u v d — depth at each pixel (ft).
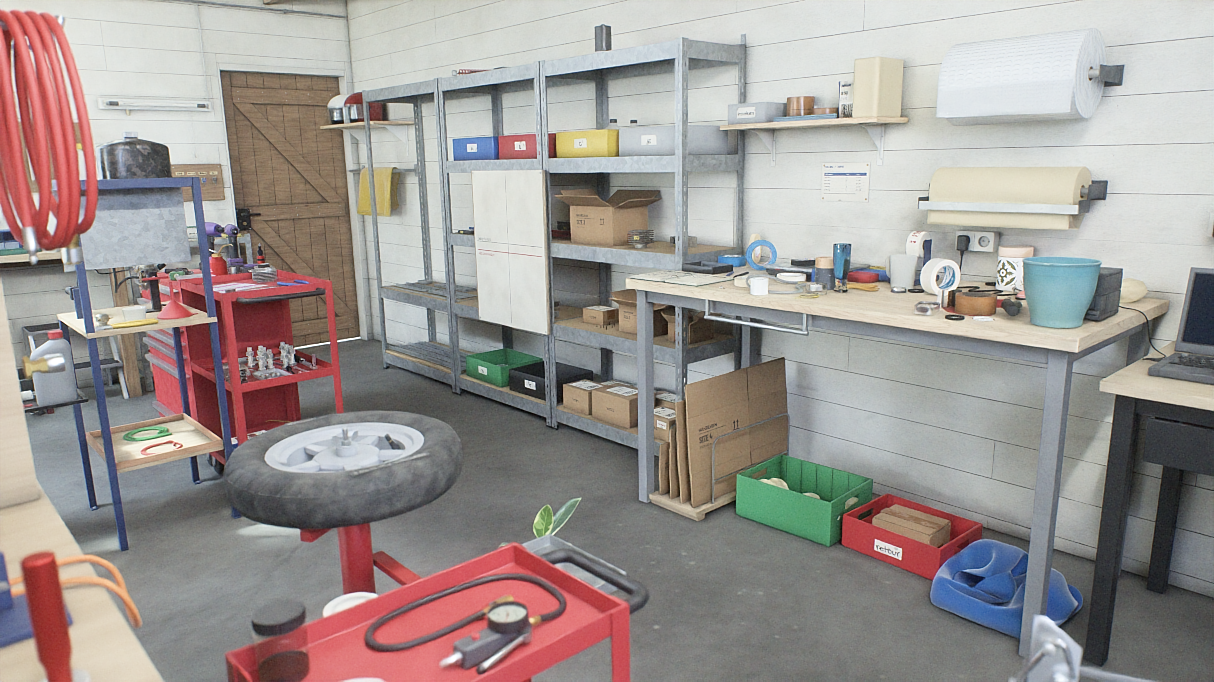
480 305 14.775
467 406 15.265
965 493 9.994
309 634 3.388
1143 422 8.441
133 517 10.664
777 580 8.764
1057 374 6.754
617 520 10.304
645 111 12.923
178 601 8.569
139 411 15.346
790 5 10.714
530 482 11.582
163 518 10.617
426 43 17.257
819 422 11.415
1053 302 6.797
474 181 14.294
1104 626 7.105
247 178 18.965
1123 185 8.238
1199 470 6.377
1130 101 8.079
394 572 5.016
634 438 12.389
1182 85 7.747
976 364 9.641
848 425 11.074
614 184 13.707
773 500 9.906
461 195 17.184
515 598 3.735
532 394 14.425
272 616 3.090
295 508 4.335
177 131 17.547
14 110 3.364
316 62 19.296
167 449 10.314
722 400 10.544
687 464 10.462
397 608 3.614
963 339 7.337
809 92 10.711
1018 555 8.434
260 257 12.459
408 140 18.428
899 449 10.564
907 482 10.553
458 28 16.316
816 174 10.827
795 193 11.114
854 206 10.491
